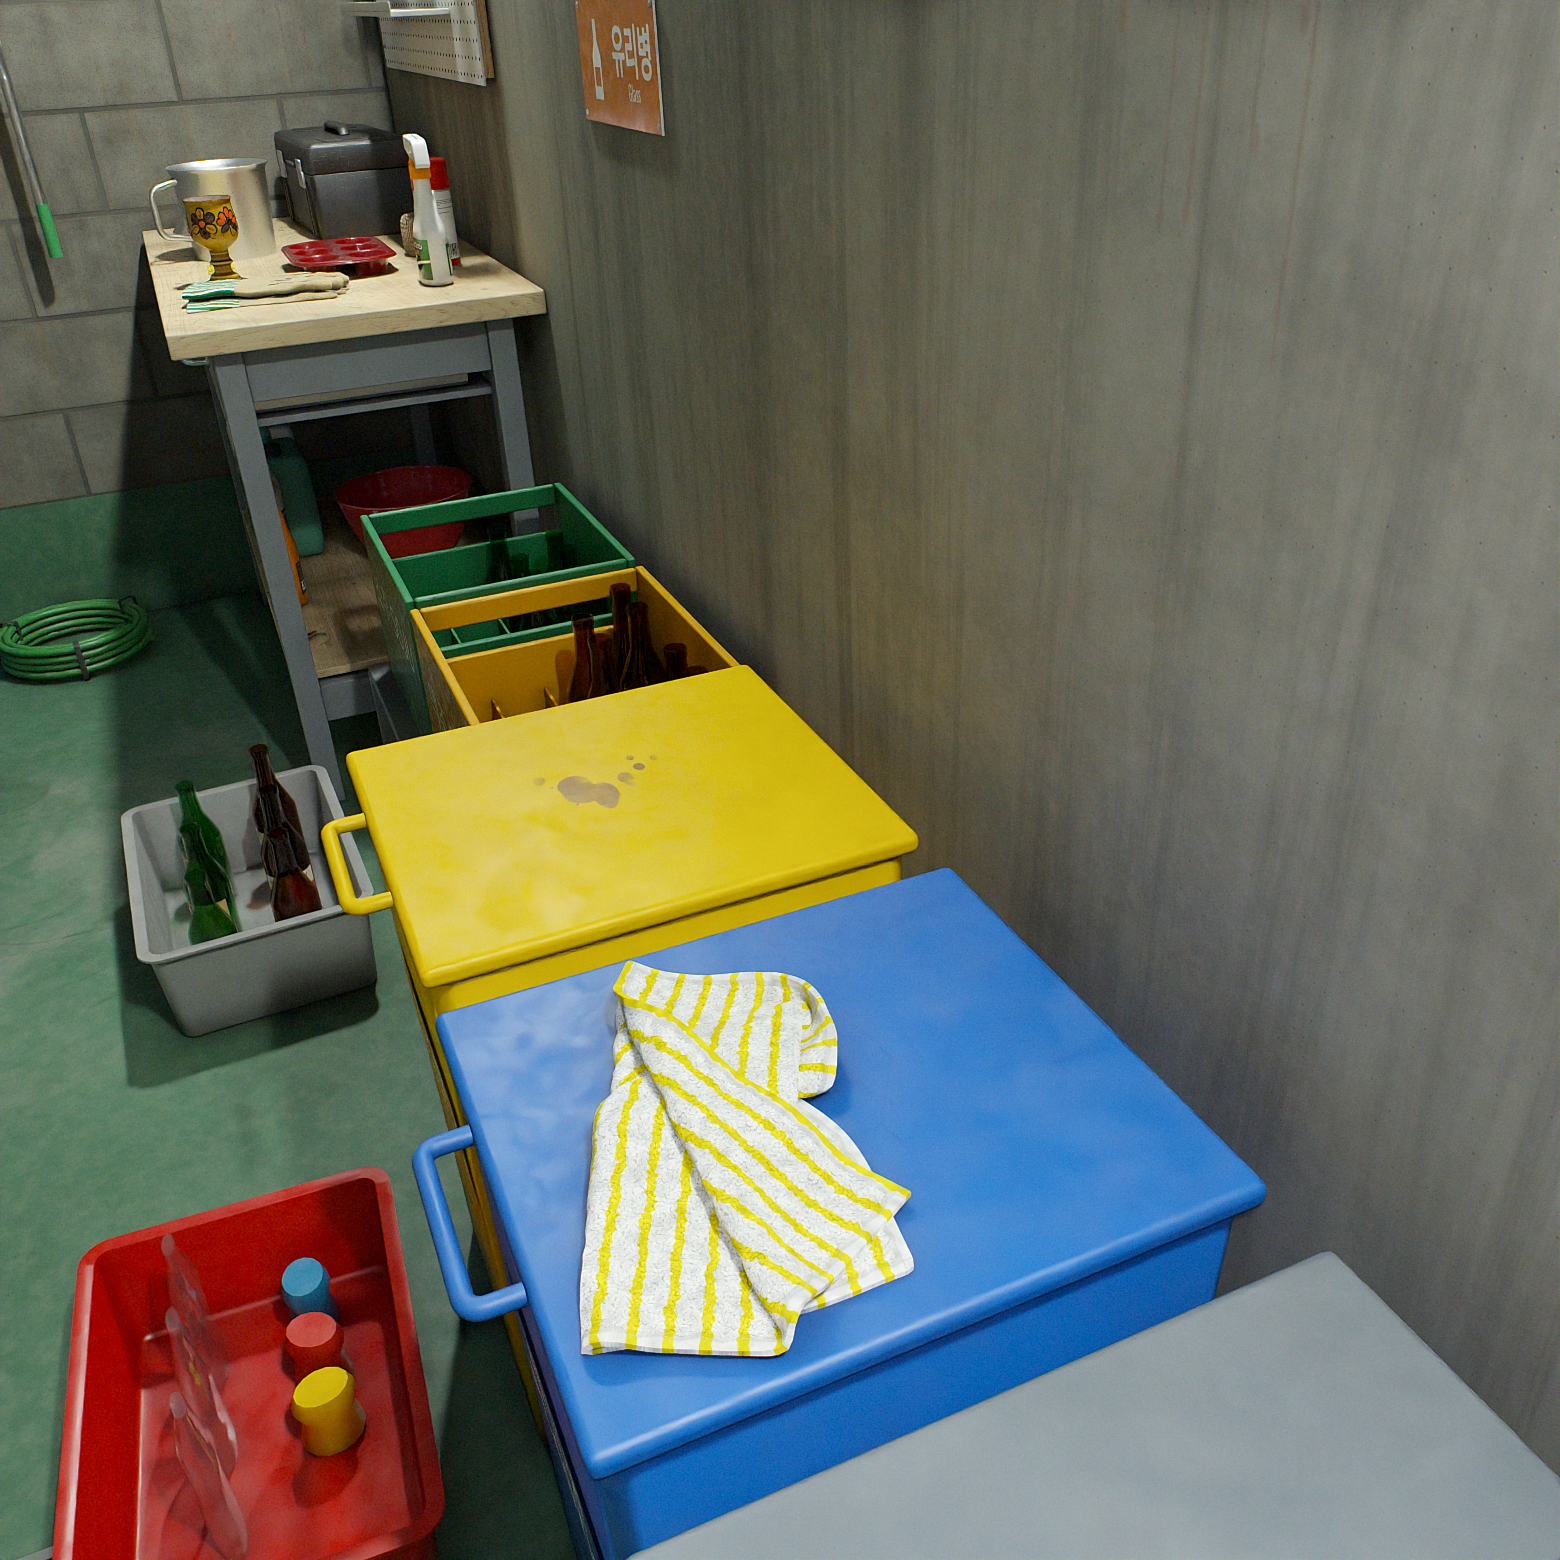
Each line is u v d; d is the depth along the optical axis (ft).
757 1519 2.168
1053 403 3.238
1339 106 2.279
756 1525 2.160
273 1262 5.067
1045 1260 2.578
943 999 3.243
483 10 7.056
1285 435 2.570
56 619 10.585
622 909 3.612
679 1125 2.751
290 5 9.620
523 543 7.556
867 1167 2.777
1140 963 3.466
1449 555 2.289
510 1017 3.251
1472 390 2.172
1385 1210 2.827
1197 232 2.658
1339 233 2.341
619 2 5.227
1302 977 2.895
